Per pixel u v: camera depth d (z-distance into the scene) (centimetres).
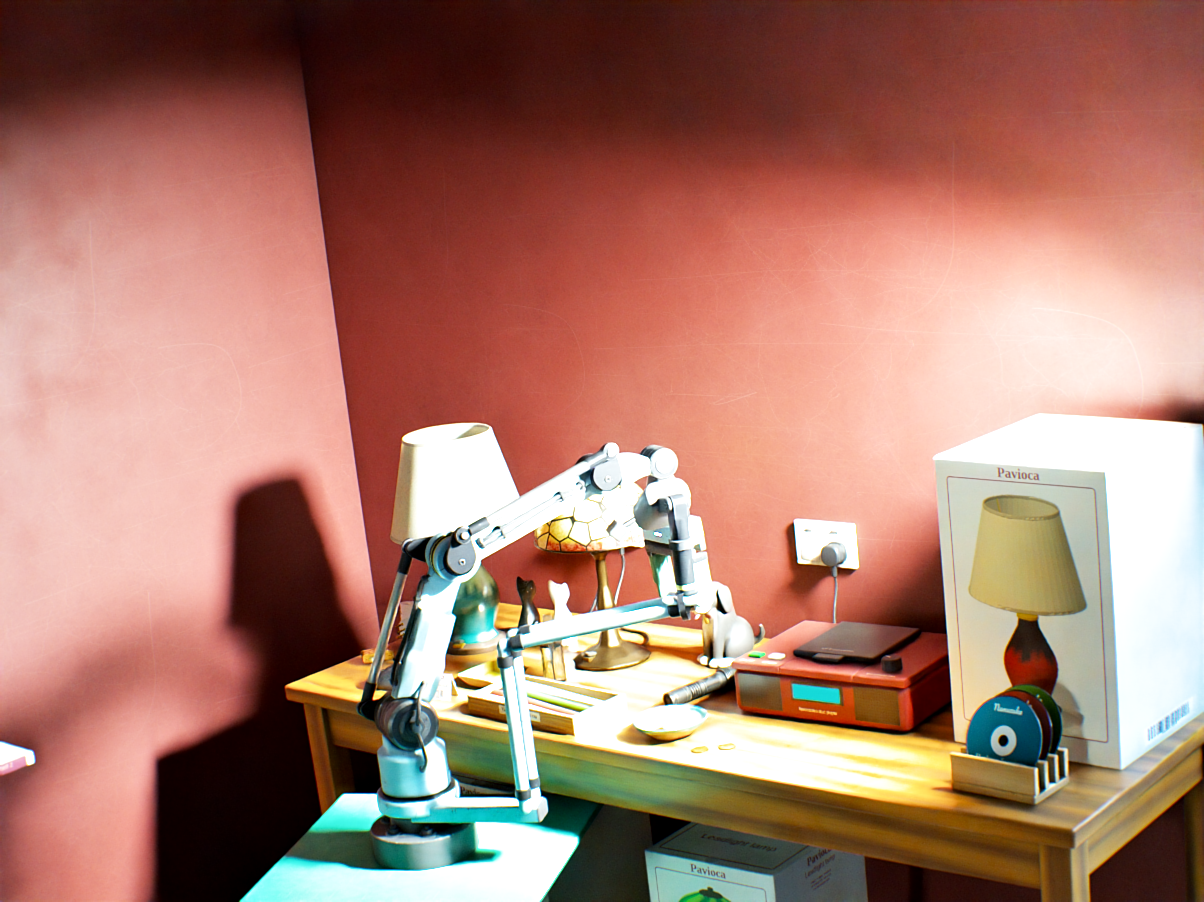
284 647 391.7
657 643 346.5
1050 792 260.4
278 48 383.2
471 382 377.1
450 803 296.1
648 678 328.6
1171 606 272.8
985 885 326.5
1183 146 275.5
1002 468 268.6
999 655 275.7
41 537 348.2
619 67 337.5
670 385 346.2
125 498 361.7
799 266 323.2
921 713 291.2
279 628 390.5
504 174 359.9
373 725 337.8
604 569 336.6
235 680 382.7
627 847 344.1
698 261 336.2
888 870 339.1
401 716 293.9
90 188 352.5
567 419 363.5
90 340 354.3
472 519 341.9
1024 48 288.1
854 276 316.8
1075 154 286.8
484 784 333.9
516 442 373.0
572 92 345.4
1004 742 263.3
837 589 332.9
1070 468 261.2
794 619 340.2
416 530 343.4
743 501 341.6
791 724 299.6
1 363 340.3
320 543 397.6
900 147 305.8
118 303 358.5
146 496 365.2
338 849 306.1
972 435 309.3
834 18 308.0
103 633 359.1
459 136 364.9
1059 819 252.6
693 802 294.2
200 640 376.0
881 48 303.8
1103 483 258.2
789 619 340.9
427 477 342.5
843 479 327.1
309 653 396.6
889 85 304.5
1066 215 290.1
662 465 306.1
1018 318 299.4
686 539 280.7
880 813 268.1
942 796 265.3
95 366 355.4
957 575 277.7
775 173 322.0
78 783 355.8
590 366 357.0
